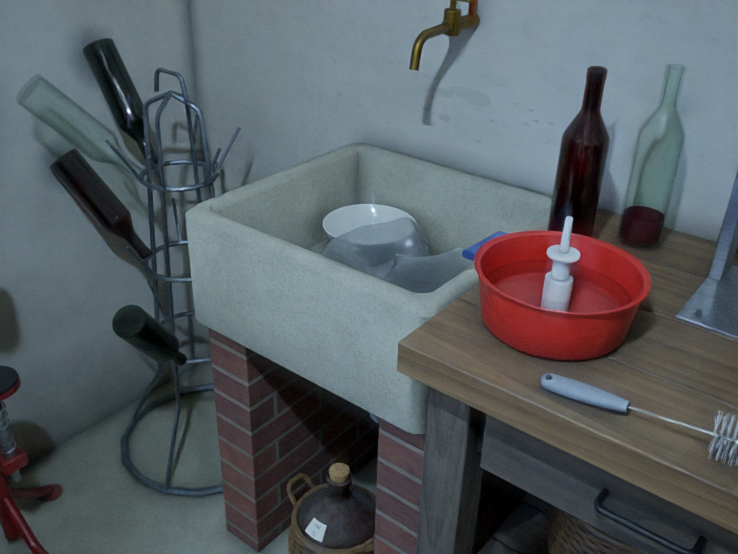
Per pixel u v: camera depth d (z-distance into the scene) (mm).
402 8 1564
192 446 2098
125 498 1926
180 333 2321
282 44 1808
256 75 1902
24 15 1636
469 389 985
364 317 1194
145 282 2145
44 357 1958
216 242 1365
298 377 1682
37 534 1820
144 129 1714
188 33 1987
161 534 1829
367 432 2020
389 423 1314
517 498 1758
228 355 1552
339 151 1680
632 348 1036
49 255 1874
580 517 1010
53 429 2056
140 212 2052
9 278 1808
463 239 1617
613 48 1327
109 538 1815
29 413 1978
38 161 1770
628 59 1318
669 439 875
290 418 1709
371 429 2032
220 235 1350
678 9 1238
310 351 1312
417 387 1183
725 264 1185
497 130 1531
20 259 1815
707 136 1284
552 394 943
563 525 1315
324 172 1635
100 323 2066
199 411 2228
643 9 1272
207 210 1393
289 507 1829
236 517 1789
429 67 1576
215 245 1370
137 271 2109
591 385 925
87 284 1991
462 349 1023
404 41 1591
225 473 1743
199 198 1860
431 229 1662
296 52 1790
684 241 1328
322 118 1816
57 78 1741
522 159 1520
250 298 1364
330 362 1289
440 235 1653
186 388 2291
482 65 1498
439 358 1004
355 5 1635
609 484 959
